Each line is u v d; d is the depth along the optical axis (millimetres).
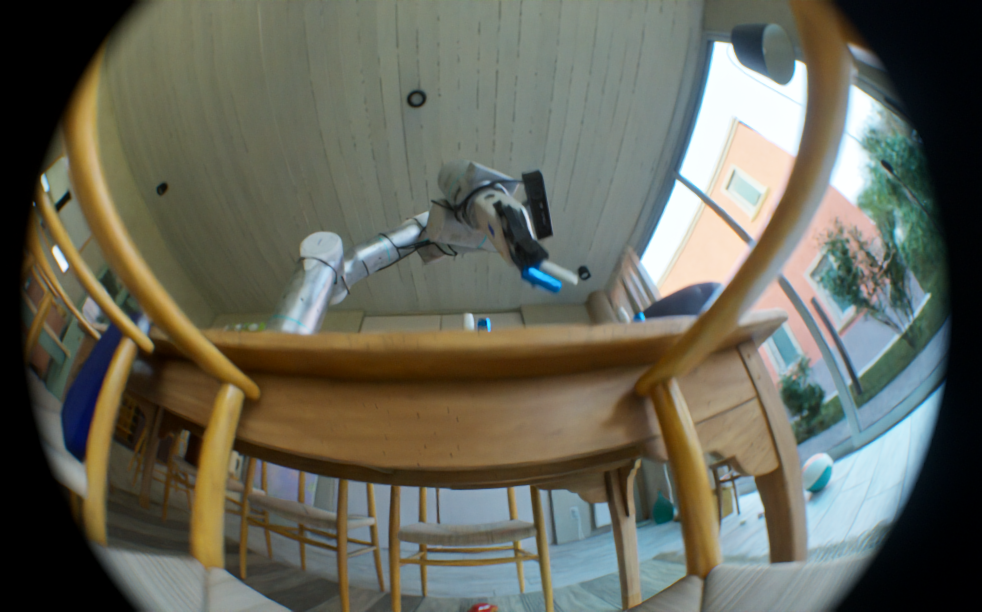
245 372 284
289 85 1268
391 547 622
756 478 222
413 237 878
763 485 202
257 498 641
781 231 94
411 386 298
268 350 246
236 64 900
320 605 427
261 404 258
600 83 1522
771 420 232
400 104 1629
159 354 265
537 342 264
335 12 899
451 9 1066
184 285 2432
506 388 301
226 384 201
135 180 1055
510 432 267
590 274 3028
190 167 1416
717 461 937
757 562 256
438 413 278
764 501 185
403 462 239
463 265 2989
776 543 114
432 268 2993
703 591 77
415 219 876
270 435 234
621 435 259
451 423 271
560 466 340
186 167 1390
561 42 1282
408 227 871
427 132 1845
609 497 722
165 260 1978
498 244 390
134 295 87
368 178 2094
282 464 725
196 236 2071
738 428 244
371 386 294
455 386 301
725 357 323
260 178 1834
